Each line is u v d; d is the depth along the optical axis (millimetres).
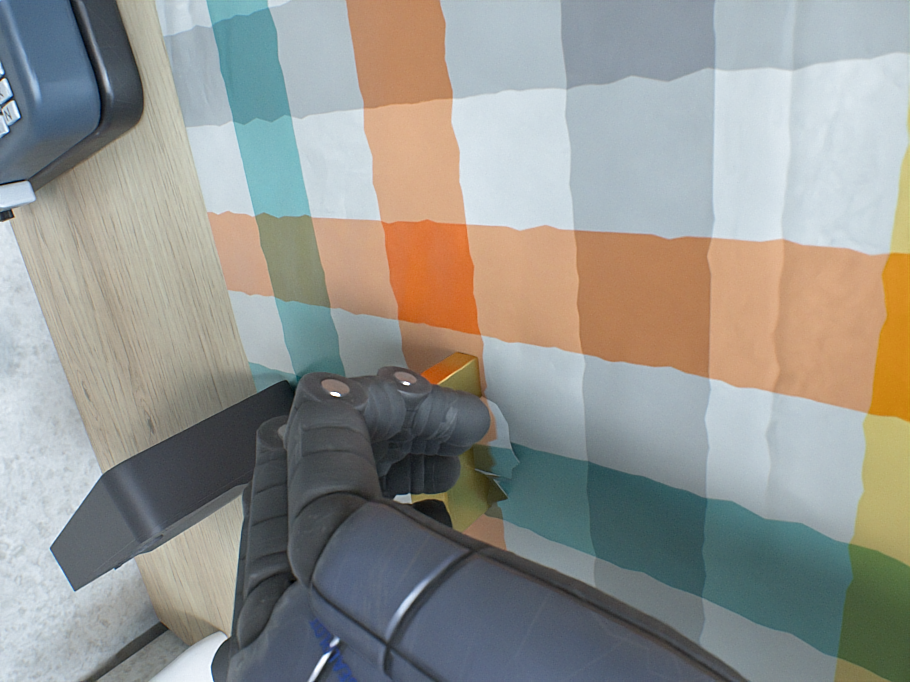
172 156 278
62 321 448
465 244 190
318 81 205
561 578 87
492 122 170
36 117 246
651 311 160
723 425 158
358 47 189
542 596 83
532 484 206
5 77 247
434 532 92
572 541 206
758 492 158
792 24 119
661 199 148
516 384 197
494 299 191
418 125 186
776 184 131
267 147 233
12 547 482
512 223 177
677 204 146
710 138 137
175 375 357
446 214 191
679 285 153
